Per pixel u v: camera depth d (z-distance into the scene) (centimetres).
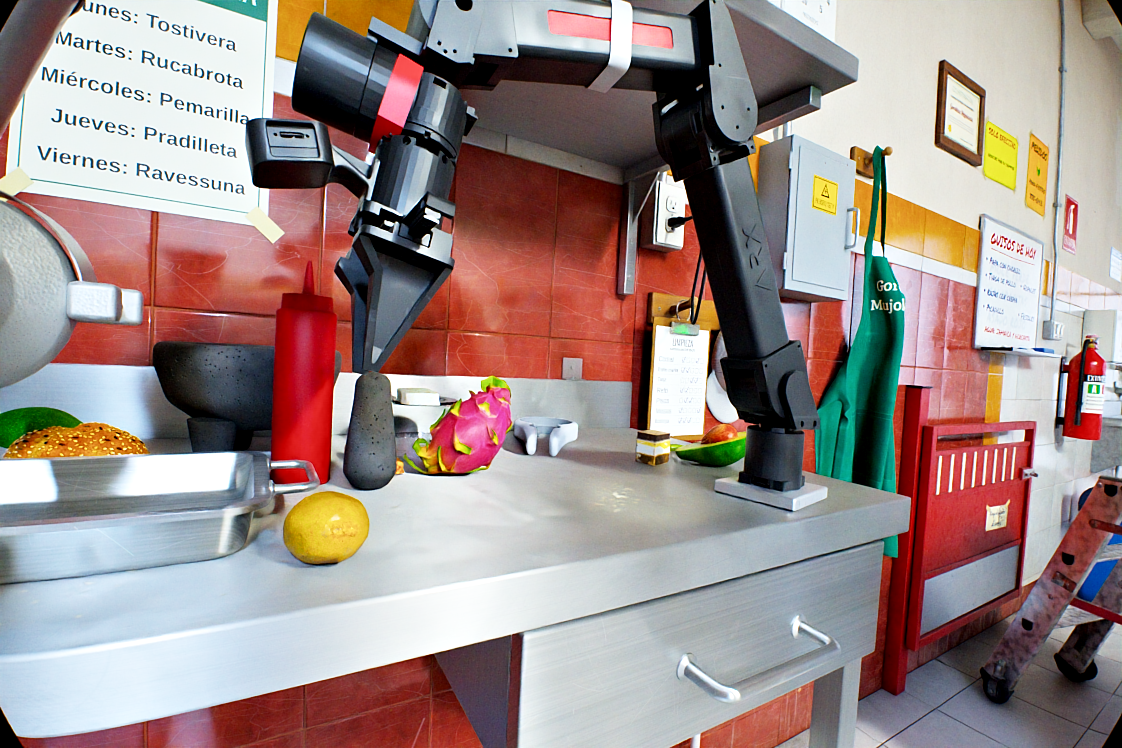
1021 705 162.3
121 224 64.0
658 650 39.7
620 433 96.5
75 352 62.4
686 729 41.9
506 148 90.5
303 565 31.7
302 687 77.8
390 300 33.3
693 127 46.8
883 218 143.6
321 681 79.3
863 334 143.2
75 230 61.7
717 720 43.8
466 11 35.0
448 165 36.4
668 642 40.2
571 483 56.7
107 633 23.1
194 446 51.4
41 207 59.9
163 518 28.4
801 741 143.1
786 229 122.3
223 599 26.9
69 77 60.3
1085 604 146.9
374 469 47.5
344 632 27.5
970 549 183.0
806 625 48.1
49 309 28.4
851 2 141.5
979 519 185.5
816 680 62.3
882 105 152.0
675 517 46.5
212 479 43.6
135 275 65.0
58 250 29.0
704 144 46.4
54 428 44.2
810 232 120.1
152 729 68.3
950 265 178.3
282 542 35.1
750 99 46.4
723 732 129.2
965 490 176.7
